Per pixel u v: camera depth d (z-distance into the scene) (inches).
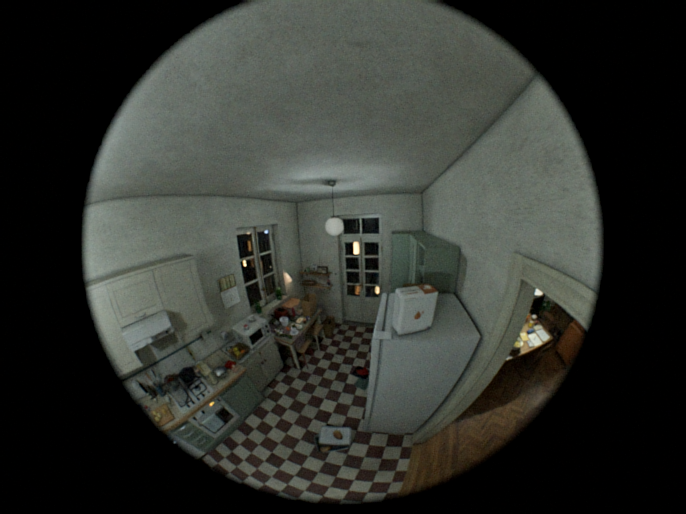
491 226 24.36
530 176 10.26
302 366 89.63
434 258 46.00
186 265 41.59
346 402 60.62
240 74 8.59
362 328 133.97
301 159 42.01
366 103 18.75
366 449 28.32
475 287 30.78
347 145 35.06
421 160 43.18
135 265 23.55
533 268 10.94
